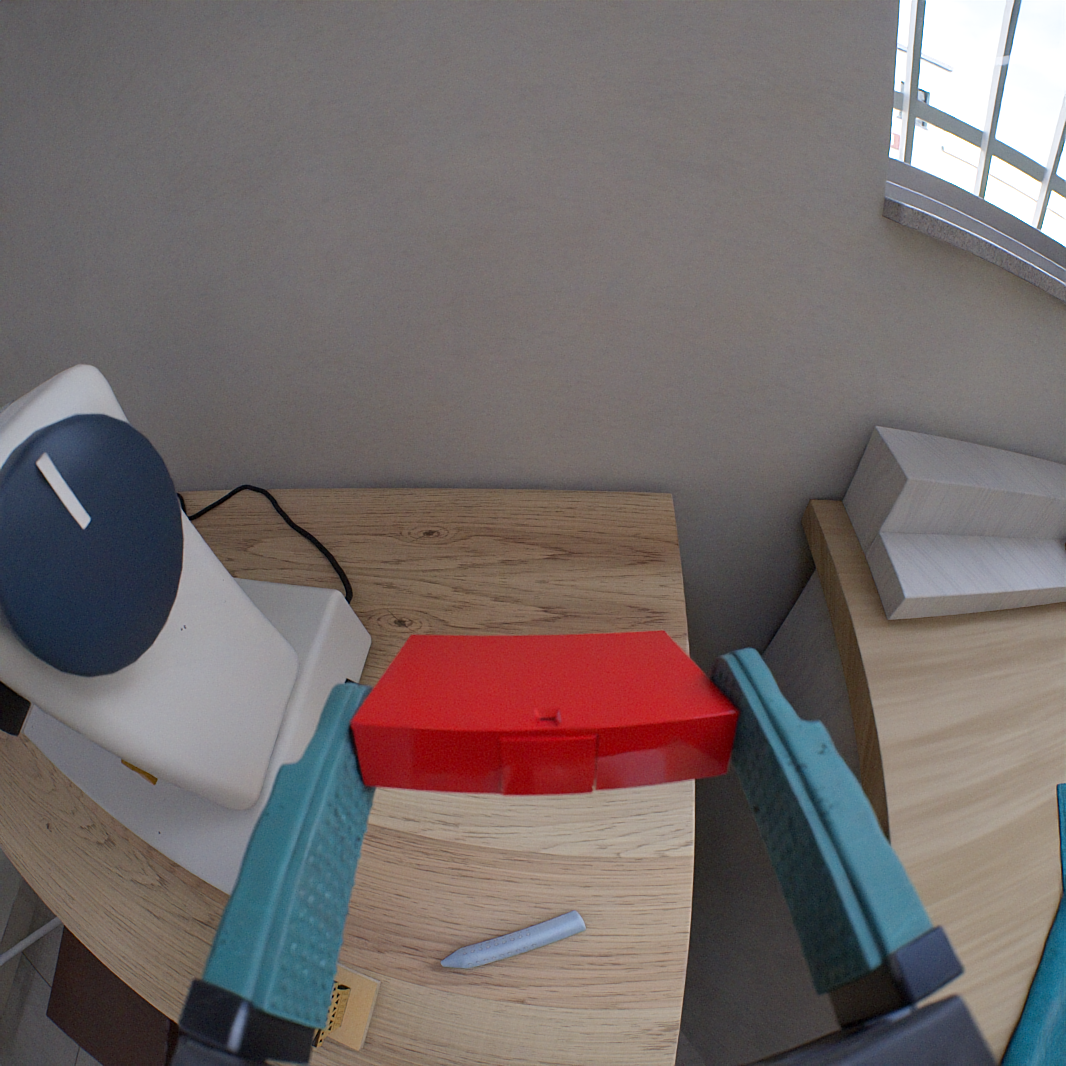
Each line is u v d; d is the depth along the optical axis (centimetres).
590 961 18.0
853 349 30.7
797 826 6.7
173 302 31.7
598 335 34.1
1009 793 17.9
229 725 17.1
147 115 16.3
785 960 27.6
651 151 22.7
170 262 28.3
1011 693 23.6
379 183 25.5
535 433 42.0
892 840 19.4
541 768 9.9
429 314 33.9
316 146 22.5
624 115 20.9
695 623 63.0
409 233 28.7
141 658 12.3
